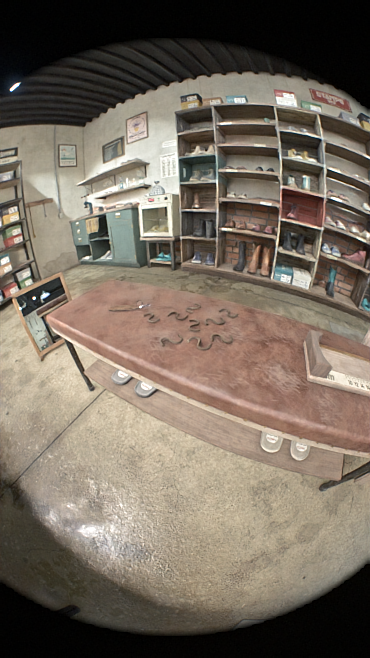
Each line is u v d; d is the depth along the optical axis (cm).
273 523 32.3
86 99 76.7
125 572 21.1
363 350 34.7
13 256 189.1
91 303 61.3
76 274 248.0
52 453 55.4
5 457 47.7
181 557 27.2
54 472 48.9
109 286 73.1
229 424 53.9
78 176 217.1
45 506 36.3
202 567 23.3
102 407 75.7
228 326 46.5
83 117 125.6
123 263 247.7
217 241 173.9
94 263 279.0
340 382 26.9
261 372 33.6
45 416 69.3
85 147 185.7
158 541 32.4
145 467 54.8
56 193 202.4
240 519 36.5
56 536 27.4
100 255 280.5
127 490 47.4
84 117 126.8
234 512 39.0
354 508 22.2
